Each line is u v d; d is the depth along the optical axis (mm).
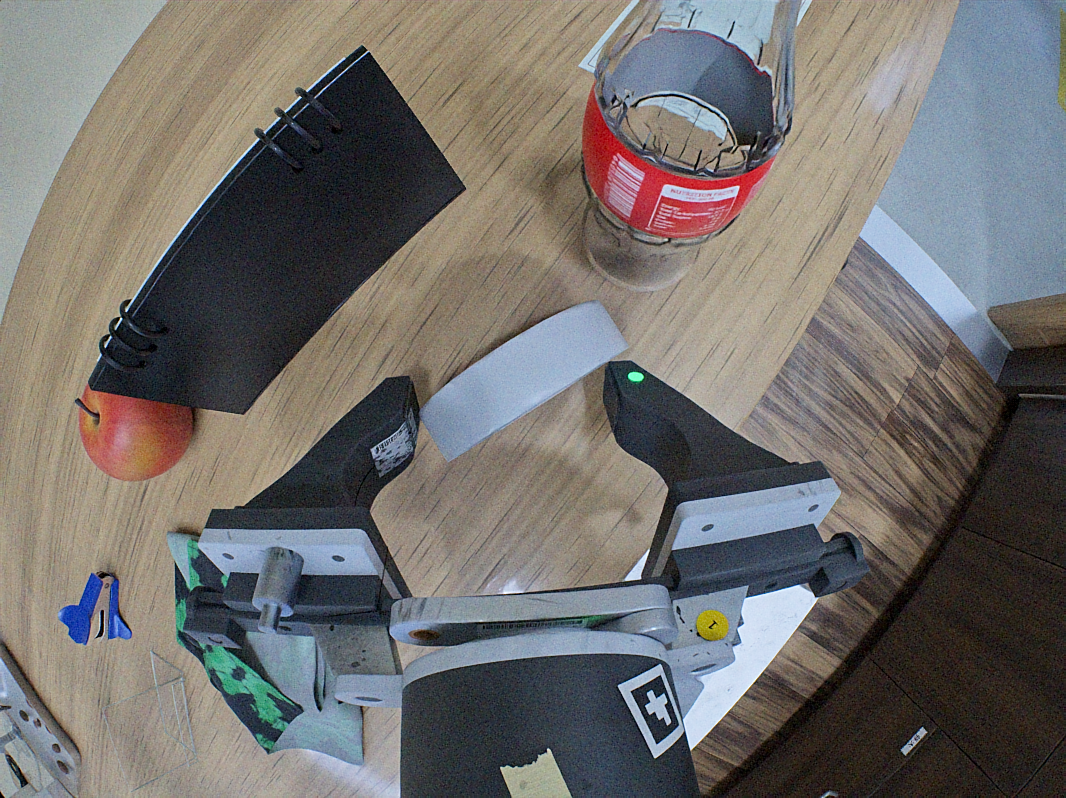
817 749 826
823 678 1005
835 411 993
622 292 197
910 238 956
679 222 107
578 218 198
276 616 77
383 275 207
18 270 241
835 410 993
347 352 209
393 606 78
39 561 245
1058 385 694
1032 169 887
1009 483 779
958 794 418
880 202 963
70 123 221
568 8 195
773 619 559
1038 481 686
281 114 114
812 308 190
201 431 219
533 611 77
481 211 202
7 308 244
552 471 202
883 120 182
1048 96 847
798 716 1013
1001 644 564
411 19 203
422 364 206
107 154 226
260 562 90
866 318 979
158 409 177
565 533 202
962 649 654
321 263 178
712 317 194
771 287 191
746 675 564
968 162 922
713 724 570
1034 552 607
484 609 76
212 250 134
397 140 154
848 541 102
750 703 1026
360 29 206
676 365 196
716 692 568
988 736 453
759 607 561
